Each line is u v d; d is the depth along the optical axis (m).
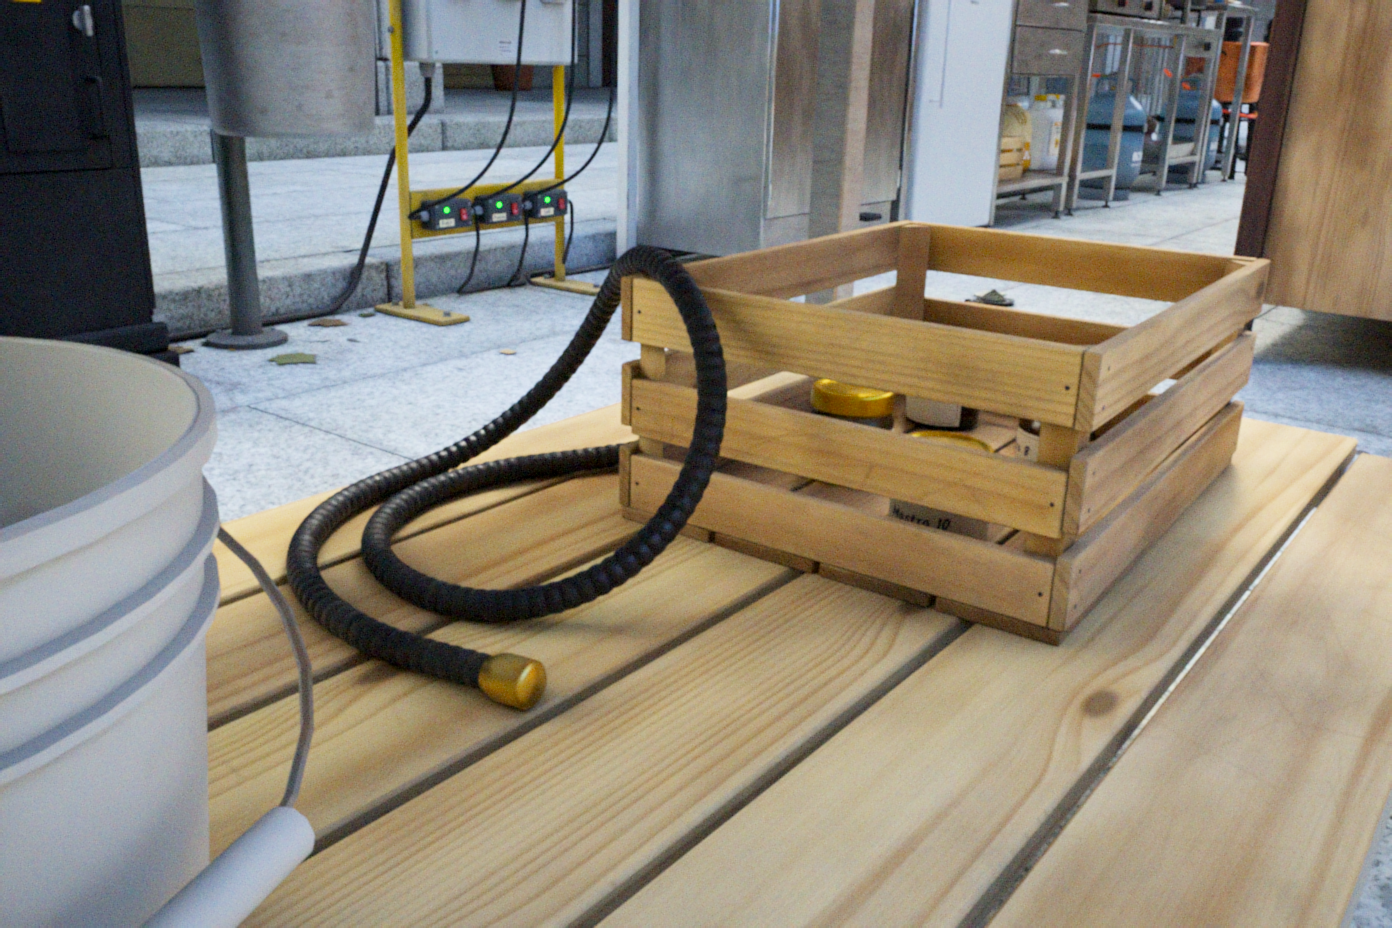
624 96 3.072
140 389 0.359
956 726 0.559
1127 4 4.696
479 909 0.430
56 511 0.242
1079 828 0.487
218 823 0.473
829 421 0.687
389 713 0.554
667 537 0.637
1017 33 3.927
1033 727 0.560
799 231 3.155
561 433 0.968
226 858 0.294
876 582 0.693
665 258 0.718
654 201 3.195
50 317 1.795
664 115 3.109
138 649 0.276
